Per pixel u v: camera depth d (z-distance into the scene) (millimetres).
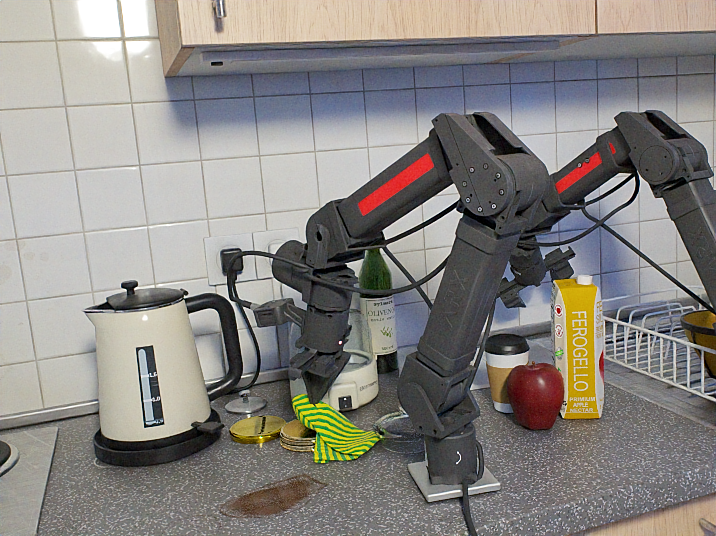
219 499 854
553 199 1120
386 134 1301
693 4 1094
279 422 1056
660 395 1068
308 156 1259
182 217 1202
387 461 922
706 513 906
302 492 855
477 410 850
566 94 1413
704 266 945
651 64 1469
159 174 1180
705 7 1102
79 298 1166
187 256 1214
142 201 1178
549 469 866
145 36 1144
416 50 1010
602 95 1440
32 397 1164
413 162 773
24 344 1149
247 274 1243
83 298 1168
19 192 1115
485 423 1020
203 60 917
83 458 1006
